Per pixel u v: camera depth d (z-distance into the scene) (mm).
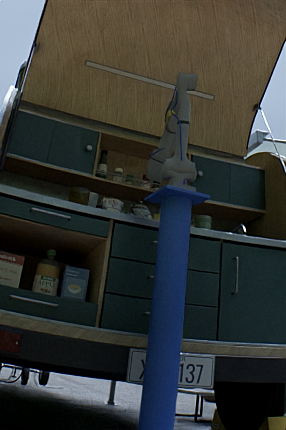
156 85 2748
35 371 3870
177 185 1573
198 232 1749
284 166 2348
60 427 1785
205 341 1431
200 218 1963
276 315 1626
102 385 5418
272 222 2307
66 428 1783
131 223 1721
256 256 1761
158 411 1110
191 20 2697
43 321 1334
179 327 1288
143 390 1176
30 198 1638
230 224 2515
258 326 1581
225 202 2368
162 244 1463
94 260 1731
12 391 2943
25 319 1319
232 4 2655
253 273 1713
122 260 1607
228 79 2793
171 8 2670
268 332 1575
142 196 2353
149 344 1264
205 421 2482
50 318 1410
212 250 1728
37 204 1681
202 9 2682
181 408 3341
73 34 2637
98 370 1271
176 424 2327
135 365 1307
